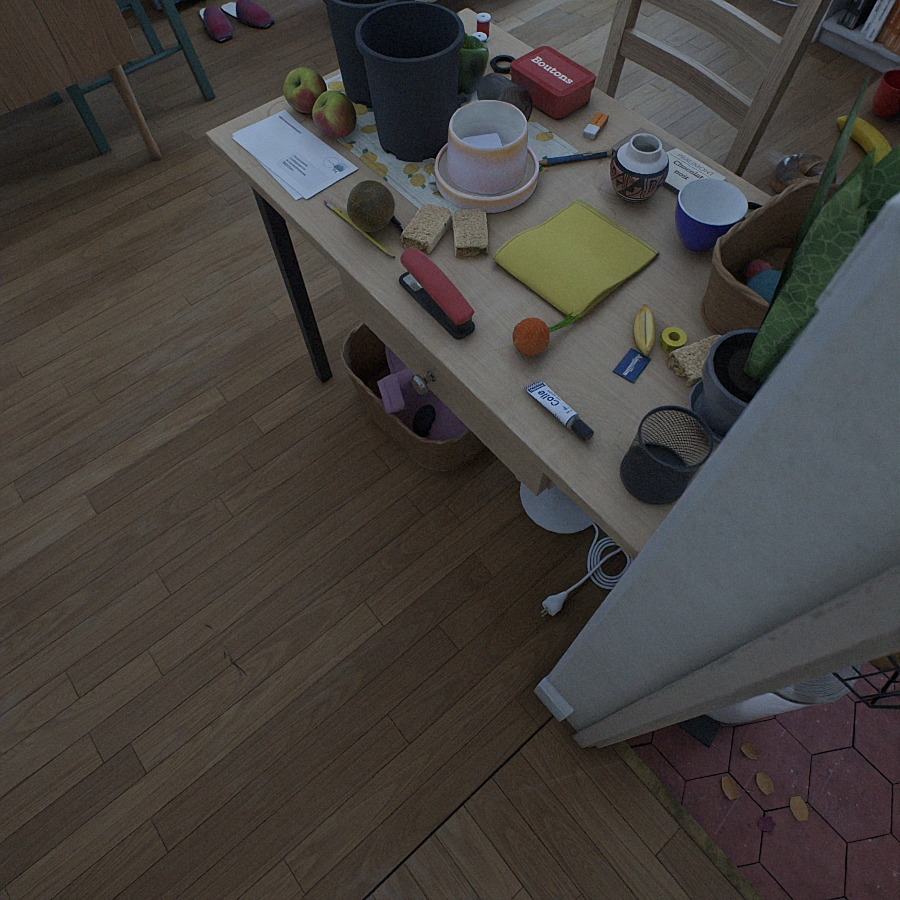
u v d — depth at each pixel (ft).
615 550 4.964
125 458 5.425
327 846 4.041
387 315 3.077
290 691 4.495
